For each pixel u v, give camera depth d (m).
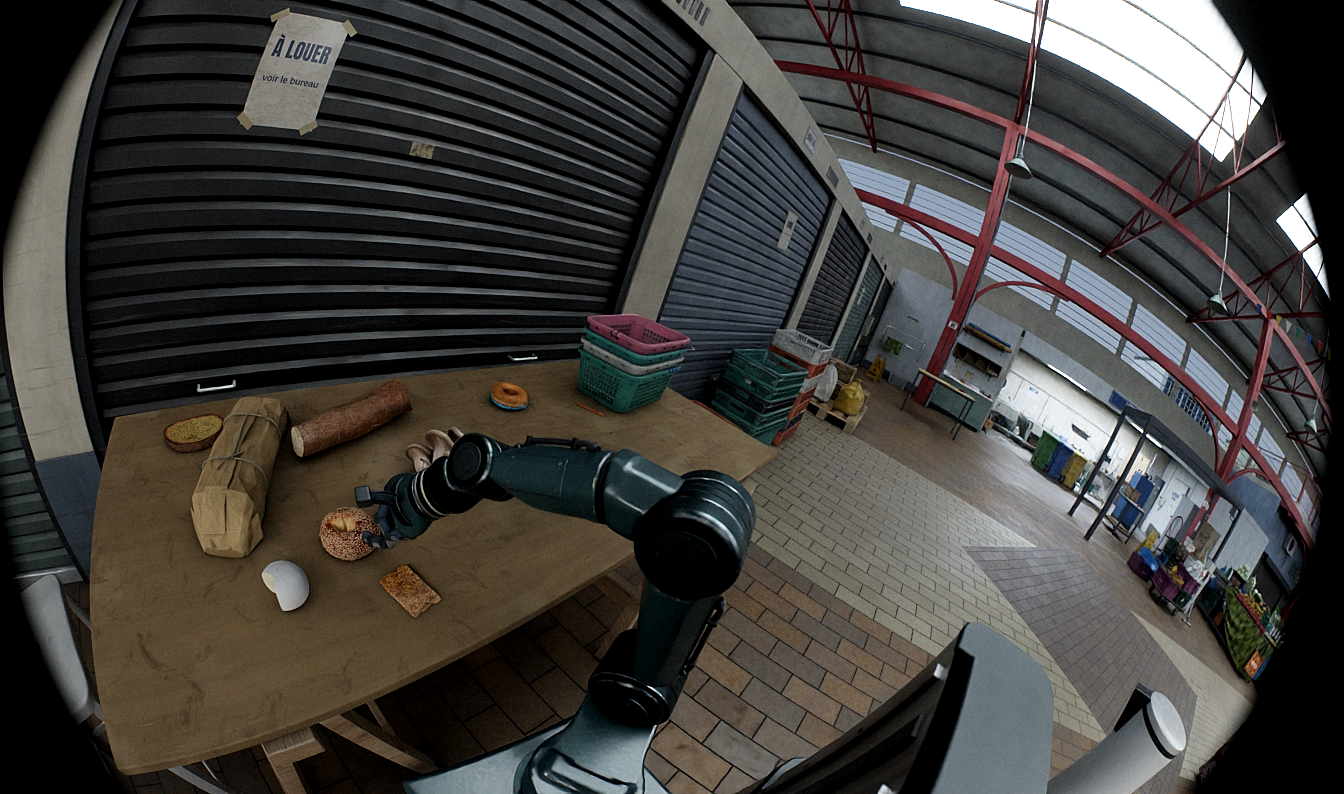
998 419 10.150
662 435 1.133
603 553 0.659
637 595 1.138
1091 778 0.402
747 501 0.351
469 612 0.461
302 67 0.529
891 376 9.216
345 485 0.551
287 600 0.314
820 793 0.136
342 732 0.349
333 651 0.316
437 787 0.271
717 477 0.357
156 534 0.251
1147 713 0.366
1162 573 2.539
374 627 0.374
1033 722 0.100
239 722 0.167
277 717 0.205
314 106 0.619
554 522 0.687
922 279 8.856
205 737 0.120
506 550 0.588
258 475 0.406
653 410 1.265
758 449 1.257
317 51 0.533
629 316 1.331
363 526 0.468
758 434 2.751
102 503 0.191
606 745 0.348
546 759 0.309
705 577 0.306
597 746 0.344
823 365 3.427
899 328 9.368
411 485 0.410
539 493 0.356
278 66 0.476
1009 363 7.768
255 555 0.352
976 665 0.140
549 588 0.552
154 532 0.250
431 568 0.497
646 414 1.222
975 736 0.098
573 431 0.992
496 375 1.118
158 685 0.115
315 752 0.224
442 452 0.654
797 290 3.712
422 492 0.402
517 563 0.573
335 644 0.325
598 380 1.169
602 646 1.177
